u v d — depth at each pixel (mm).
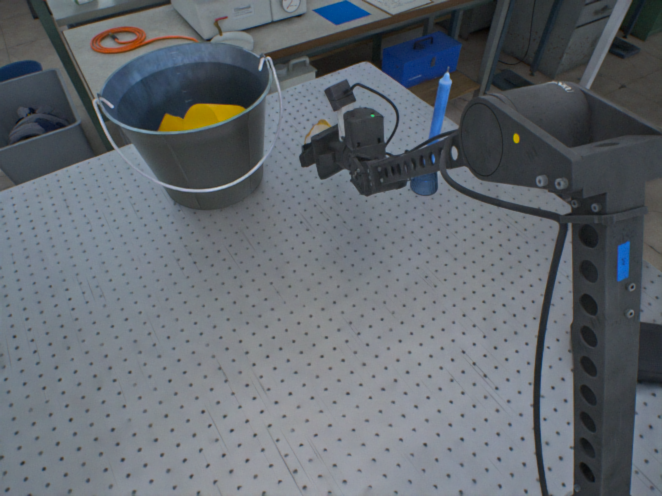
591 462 353
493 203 336
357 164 722
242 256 845
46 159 1966
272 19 1578
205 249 856
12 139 2011
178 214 916
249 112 762
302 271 822
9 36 3177
